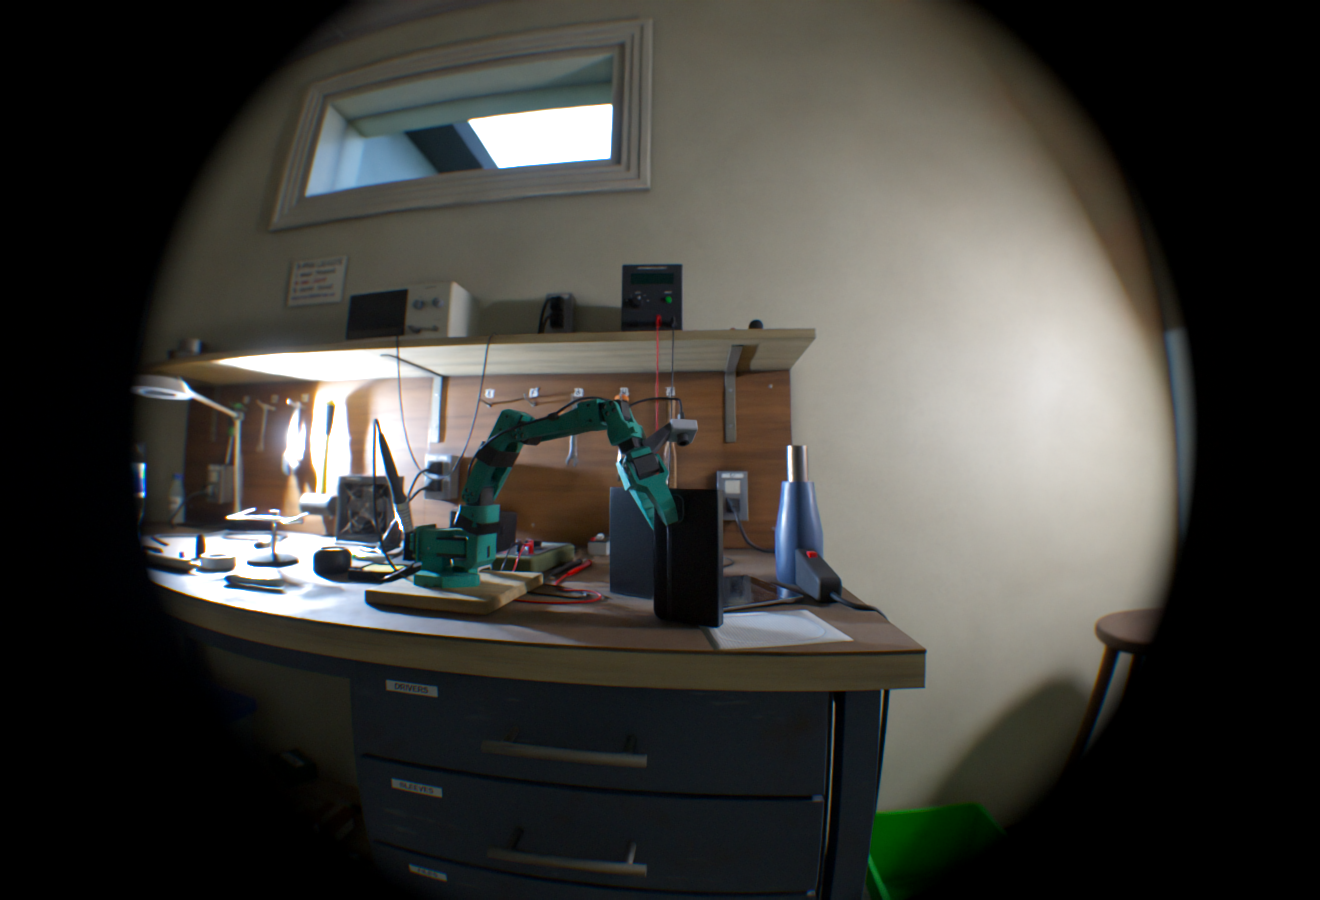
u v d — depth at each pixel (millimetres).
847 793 455
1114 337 1105
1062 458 1088
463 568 665
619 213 1258
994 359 1130
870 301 1173
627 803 457
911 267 1174
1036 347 1123
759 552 1062
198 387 1303
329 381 1255
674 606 538
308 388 1259
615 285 1236
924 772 1036
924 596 1086
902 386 1144
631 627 518
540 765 468
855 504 1124
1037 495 1085
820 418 1153
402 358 1038
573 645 458
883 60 1246
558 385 1193
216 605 499
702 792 452
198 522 1264
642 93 1272
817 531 738
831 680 433
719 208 1235
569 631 500
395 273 1301
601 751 431
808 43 1271
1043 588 1059
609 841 453
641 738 463
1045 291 1135
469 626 505
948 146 1200
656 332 909
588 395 1184
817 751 447
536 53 1344
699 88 1282
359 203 1323
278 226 1342
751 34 1290
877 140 1219
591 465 1164
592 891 447
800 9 1288
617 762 421
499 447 623
